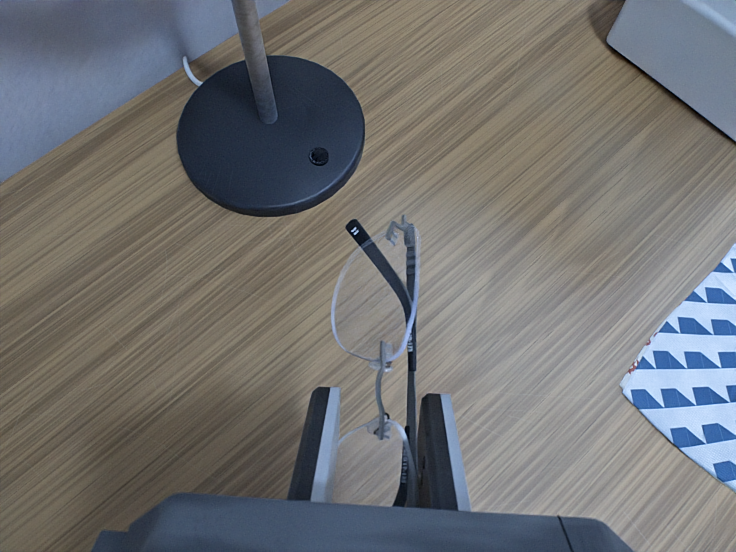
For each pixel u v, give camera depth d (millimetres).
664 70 472
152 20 460
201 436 373
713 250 432
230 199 426
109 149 456
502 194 447
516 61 498
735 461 372
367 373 391
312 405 172
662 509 361
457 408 383
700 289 418
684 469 371
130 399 381
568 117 477
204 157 437
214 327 401
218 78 468
